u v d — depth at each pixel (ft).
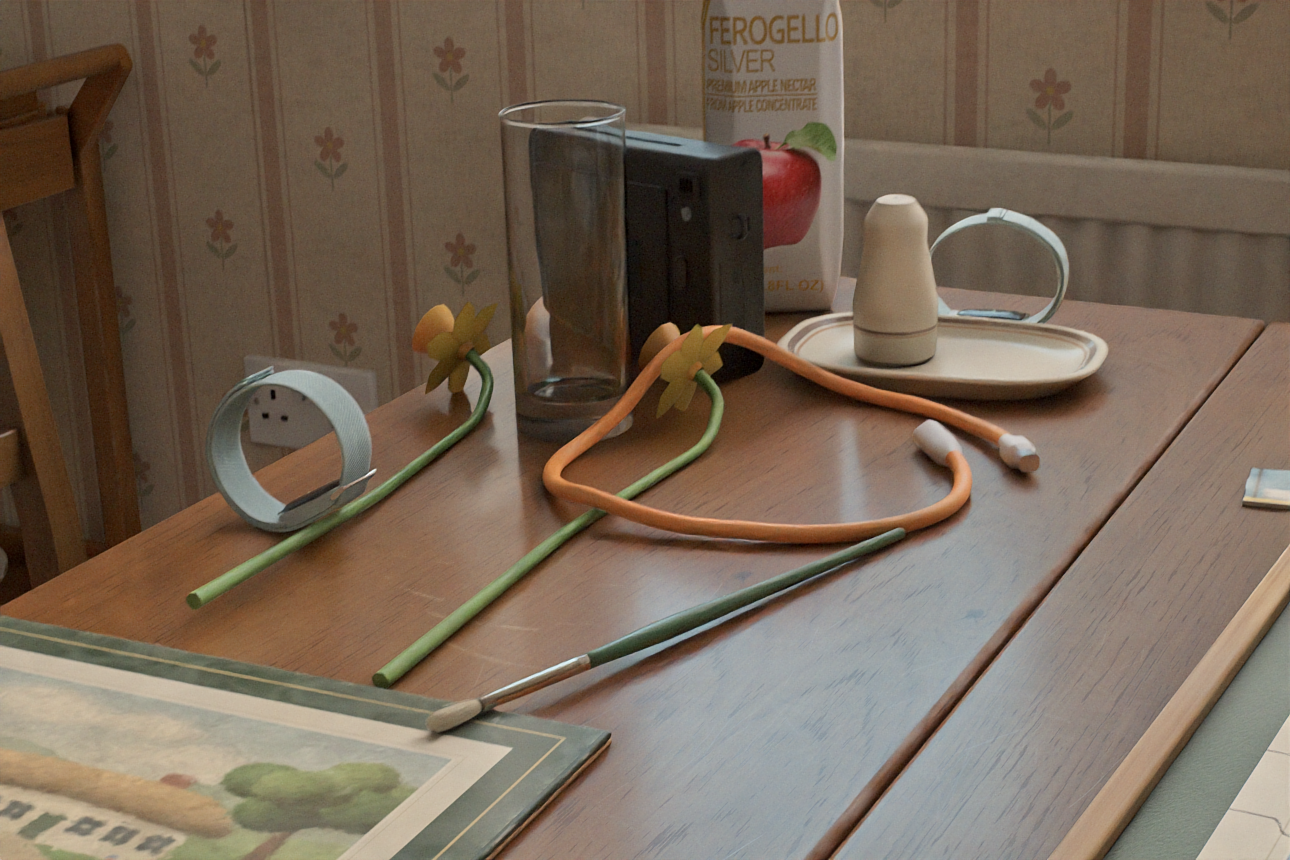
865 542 2.951
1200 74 5.170
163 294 6.868
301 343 6.672
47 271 7.068
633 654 2.679
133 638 2.767
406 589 2.893
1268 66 5.090
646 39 5.817
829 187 4.011
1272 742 2.341
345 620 2.802
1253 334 3.898
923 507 3.122
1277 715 2.419
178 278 6.820
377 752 2.413
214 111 6.555
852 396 3.573
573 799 2.334
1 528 7.314
